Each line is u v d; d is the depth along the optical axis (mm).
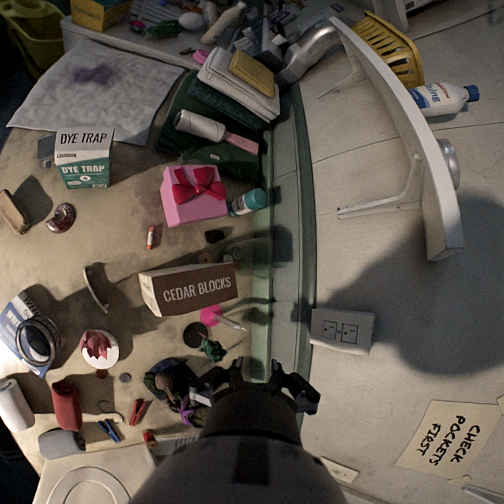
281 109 441
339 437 251
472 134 101
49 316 153
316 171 357
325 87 320
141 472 134
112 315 240
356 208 279
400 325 223
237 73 241
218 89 280
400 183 228
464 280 149
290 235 406
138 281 278
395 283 237
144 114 255
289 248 407
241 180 452
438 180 90
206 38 280
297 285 385
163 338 303
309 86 358
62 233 179
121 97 206
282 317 409
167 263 319
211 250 389
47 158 122
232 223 430
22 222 105
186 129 274
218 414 91
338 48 256
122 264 259
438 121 146
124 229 261
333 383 295
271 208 442
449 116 124
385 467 145
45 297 151
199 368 350
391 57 98
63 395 115
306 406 134
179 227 337
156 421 256
